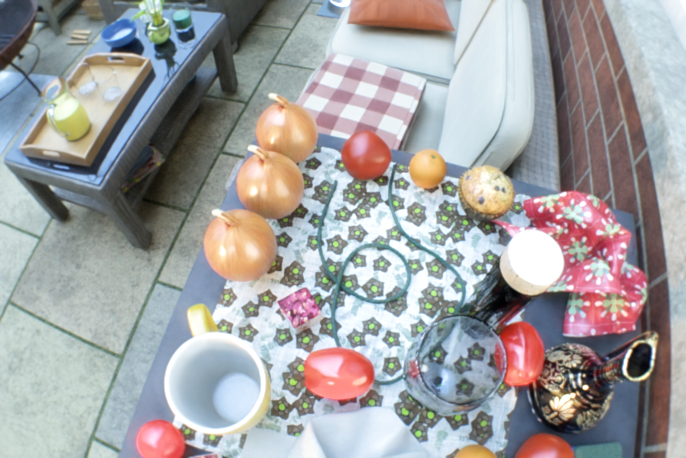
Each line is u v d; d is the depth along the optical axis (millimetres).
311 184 572
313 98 1212
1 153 1738
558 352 428
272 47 2096
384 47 1508
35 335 1309
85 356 1290
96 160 1186
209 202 1617
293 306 466
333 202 559
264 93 1920
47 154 1162
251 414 327
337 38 1540
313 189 568
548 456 350
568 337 475
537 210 519
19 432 1123
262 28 2184
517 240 343
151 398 426
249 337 467
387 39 1533
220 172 1688
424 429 422
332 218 547
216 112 1857
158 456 358
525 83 833
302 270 510
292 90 1933
